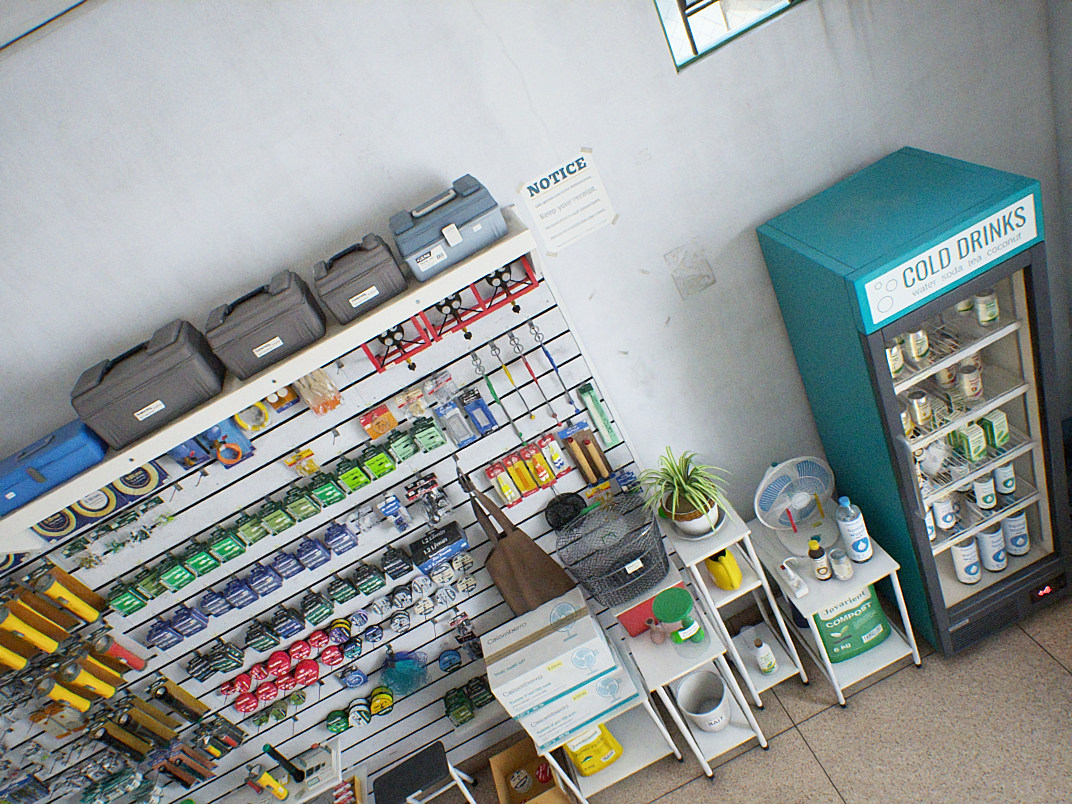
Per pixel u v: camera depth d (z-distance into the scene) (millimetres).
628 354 2919
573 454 3016
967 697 3080
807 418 3266
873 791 2966
